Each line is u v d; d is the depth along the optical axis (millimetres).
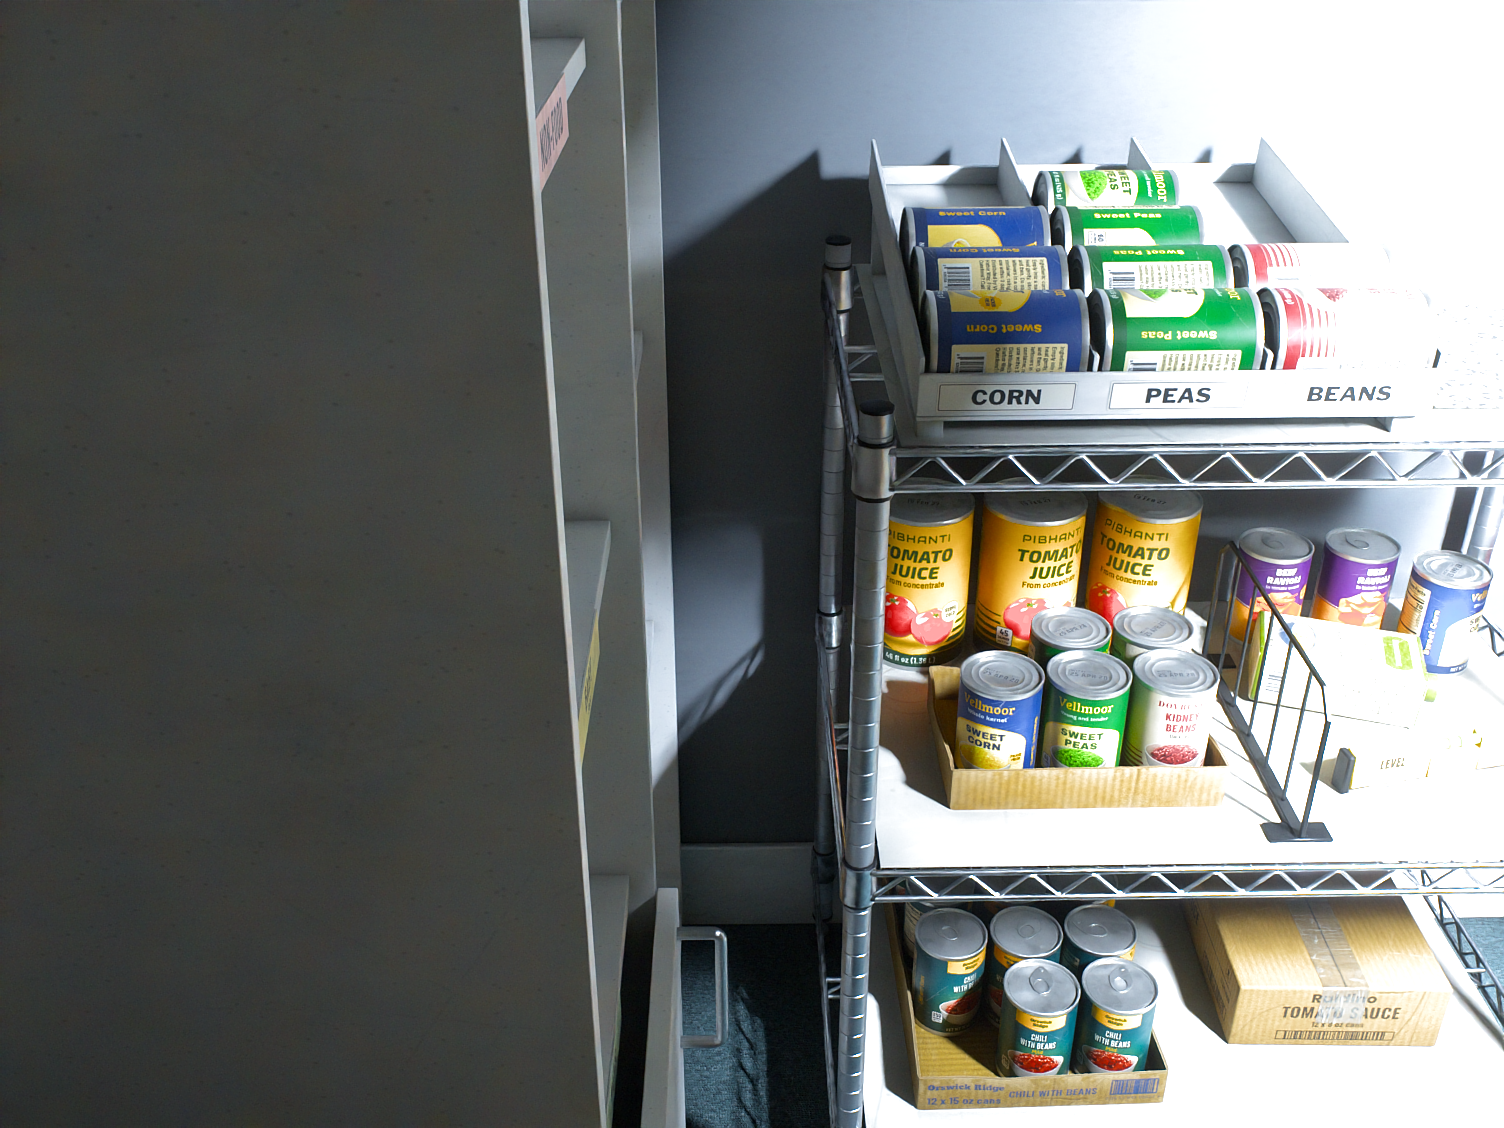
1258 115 1403
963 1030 1508
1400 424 1048
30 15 480
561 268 963
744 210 1441
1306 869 1231
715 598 1656
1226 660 1509
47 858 652
